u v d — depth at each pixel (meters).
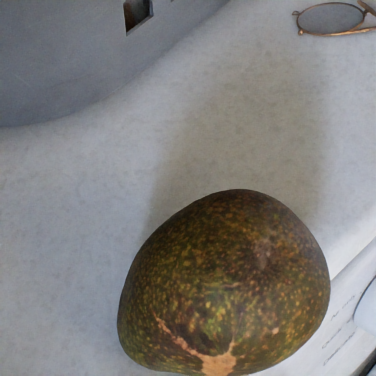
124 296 0.304
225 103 0.419
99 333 0.344
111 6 0.375
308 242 0.279
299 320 0.269
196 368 0.287
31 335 0.348
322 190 0.376
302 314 0.269
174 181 0.391
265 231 0.271
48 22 0.352
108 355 0.337
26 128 0.426
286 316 0.267
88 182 0.397
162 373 0.329
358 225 0.362
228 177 0.388
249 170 0.389
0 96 0.392
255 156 0.394
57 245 0.376
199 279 0.267
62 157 0.410
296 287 0.267
